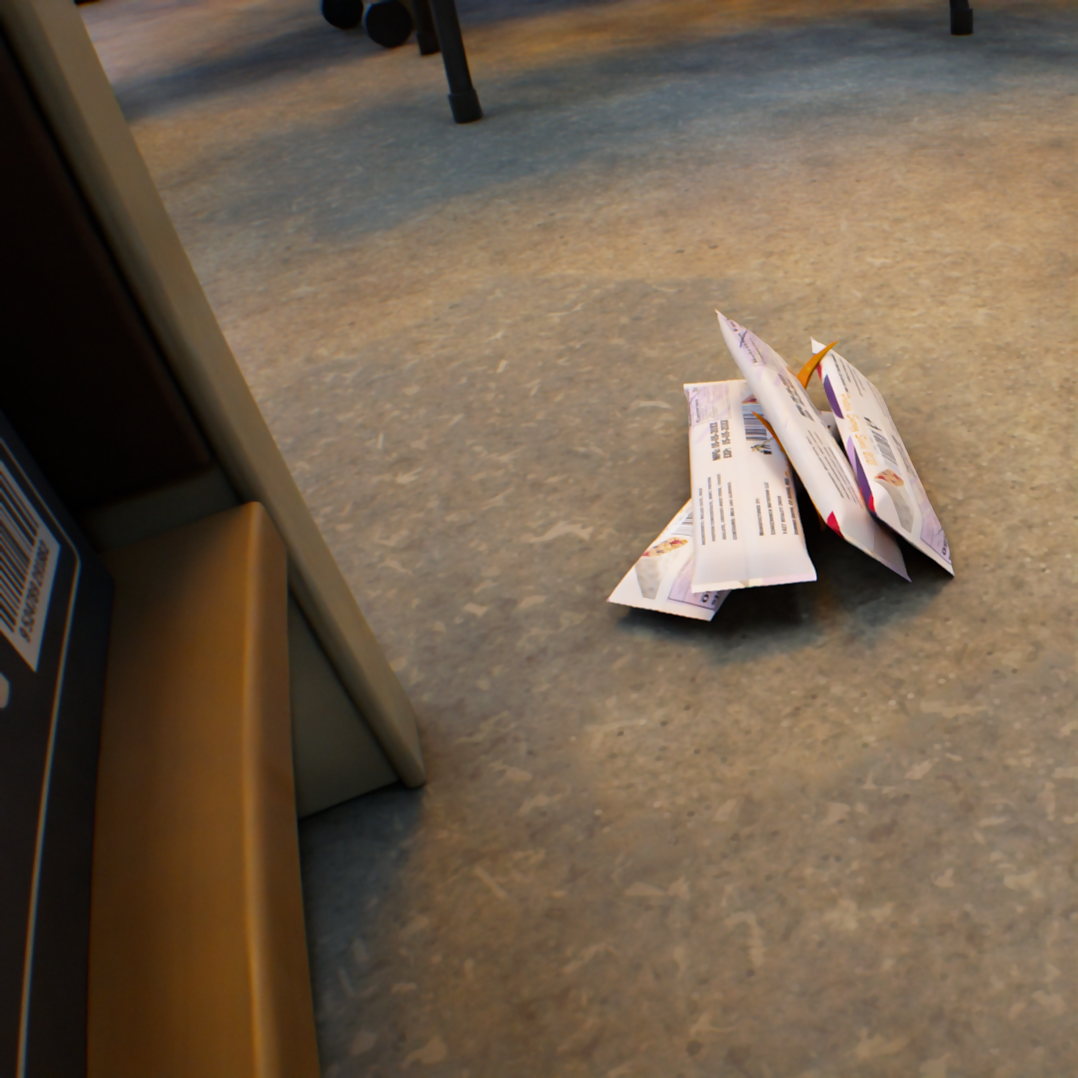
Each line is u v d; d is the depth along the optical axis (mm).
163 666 183
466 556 403
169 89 1279
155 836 152
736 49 1137
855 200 705
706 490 385
